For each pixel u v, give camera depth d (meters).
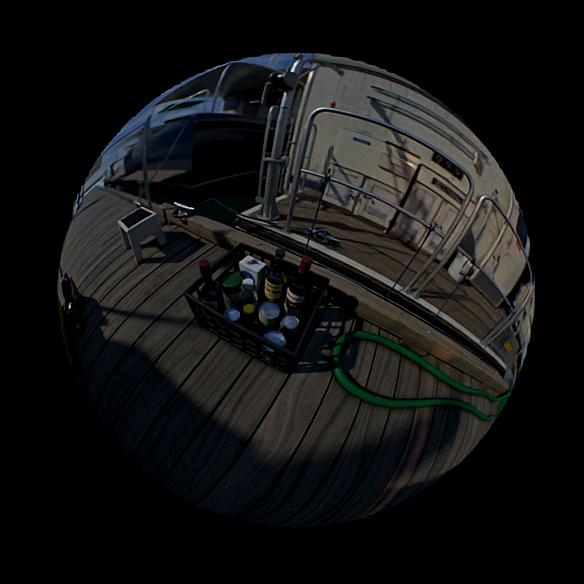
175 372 0.472
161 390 0.411
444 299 1.073
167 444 0.285
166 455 0.249
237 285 0.592
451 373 0.640
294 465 0.350
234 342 0.586
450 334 0.954
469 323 0.958
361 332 0.700
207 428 0.382
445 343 0.615
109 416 0.207
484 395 0.486
